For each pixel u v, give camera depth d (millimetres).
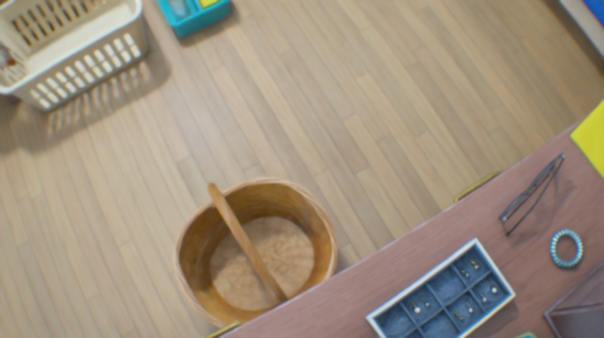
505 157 1587
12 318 1408
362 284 623
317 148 1597
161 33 1740
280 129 1618
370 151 1594
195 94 1660
